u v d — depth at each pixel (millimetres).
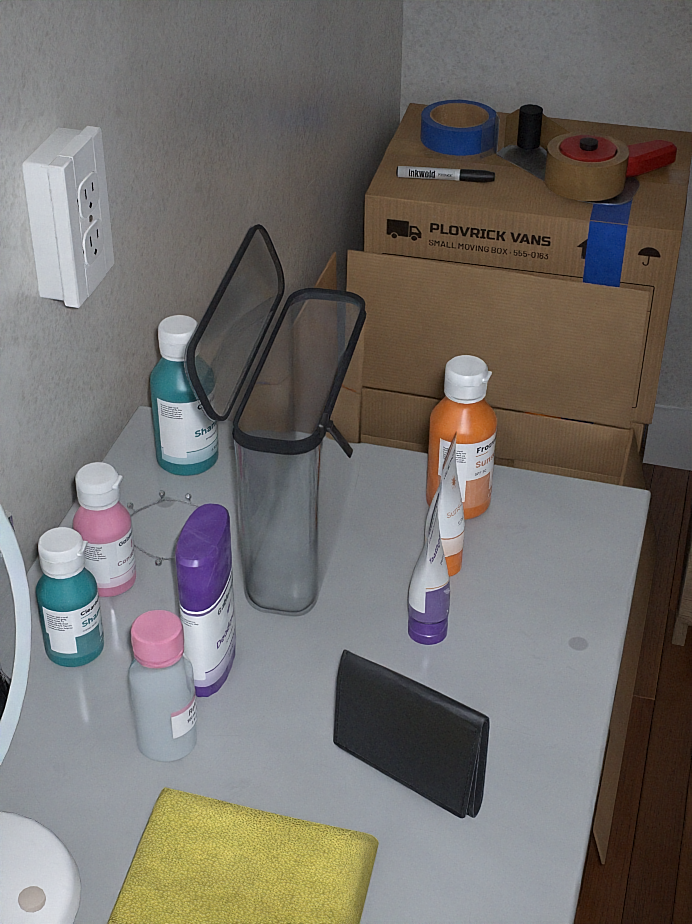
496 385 1996
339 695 972
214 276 1533
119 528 1094
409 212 1972
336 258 2030
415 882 923
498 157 2061
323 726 1025
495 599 1128
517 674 1066
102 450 1311
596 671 1069
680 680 2108
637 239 1919
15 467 1142
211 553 978
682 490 2450
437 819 962
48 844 923
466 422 1149
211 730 1021
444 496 1093
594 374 1949
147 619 955
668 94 2144
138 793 977
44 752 1005
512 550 1173
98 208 1128
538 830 956
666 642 2168
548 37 2141
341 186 1990
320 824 938
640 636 1920
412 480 1243
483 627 1104
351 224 2082
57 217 1081
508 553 1170
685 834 1893
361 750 982
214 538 990
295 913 884
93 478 1076
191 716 986
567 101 2190
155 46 1275
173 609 1117
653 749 2005
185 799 953
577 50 2141
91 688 1052
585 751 1009
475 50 2181
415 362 2010
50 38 1078
